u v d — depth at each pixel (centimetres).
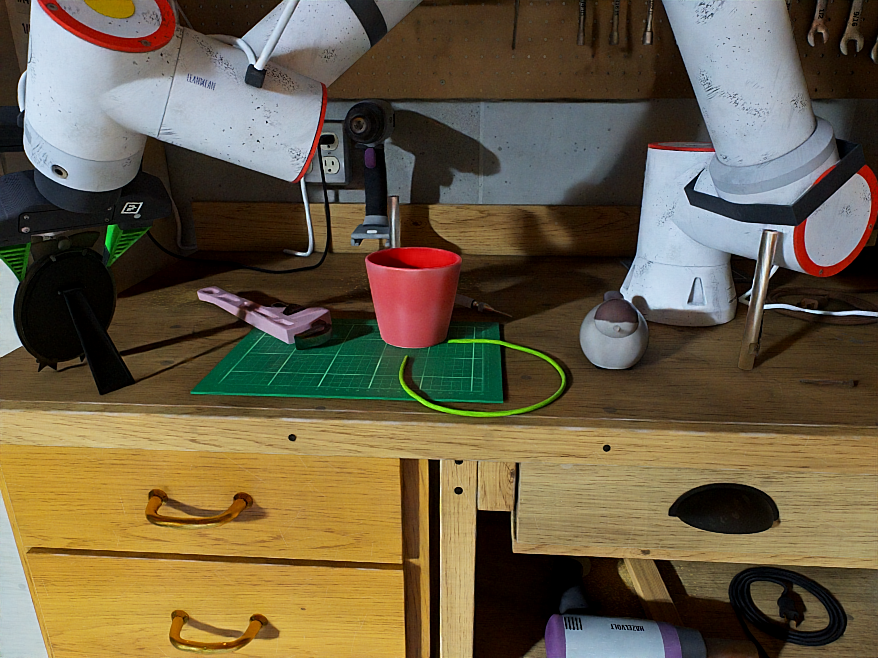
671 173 75.9
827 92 101.5
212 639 72.3
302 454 57.9
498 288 94.8
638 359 65.6
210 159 114.2
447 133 110.0
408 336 70.4
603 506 62.4
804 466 55.0
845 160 61.1
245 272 103.3
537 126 108.6
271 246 116.5
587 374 65.7
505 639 83.5
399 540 65.8
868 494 60.0
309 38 53.5
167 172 114.5
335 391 61.2
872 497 60.1
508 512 108.9
